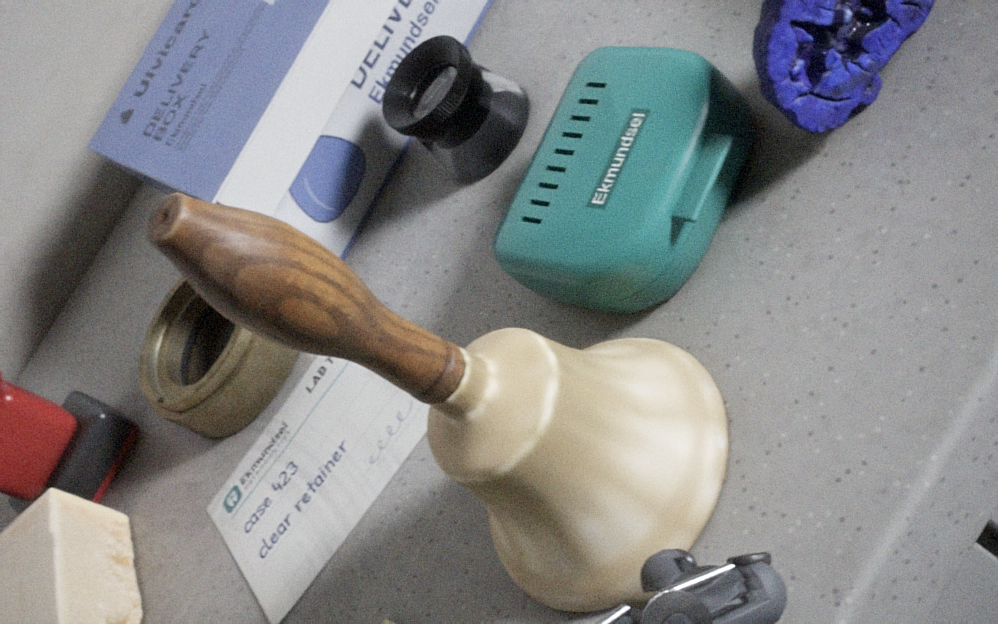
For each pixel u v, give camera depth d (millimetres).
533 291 438
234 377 511
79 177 666
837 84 384
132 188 682
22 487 555
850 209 381
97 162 668
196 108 532
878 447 343
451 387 344
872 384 352
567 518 364
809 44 381
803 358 369
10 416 545
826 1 375
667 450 367
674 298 410
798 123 382
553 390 351
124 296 640
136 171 551
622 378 374
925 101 380
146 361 547
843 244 377
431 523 437
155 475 556
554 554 374
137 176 587
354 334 320
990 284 342
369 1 508
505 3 537
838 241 379
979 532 350
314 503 480
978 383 332
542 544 373
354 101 518
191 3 578
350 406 489
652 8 476
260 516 496
